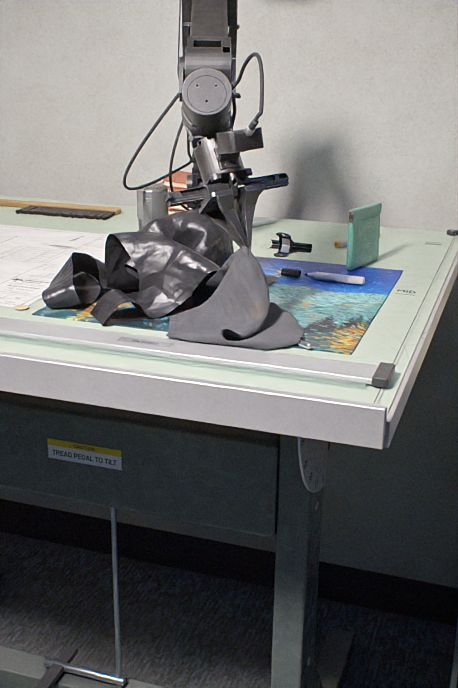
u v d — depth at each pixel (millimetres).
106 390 1004
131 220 1809
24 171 2098
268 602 2188
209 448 1358
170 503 1413
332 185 1877
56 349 1100
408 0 1718
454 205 1811
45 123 2042
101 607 2160
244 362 1040
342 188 1873
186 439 1366
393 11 1733
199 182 1574
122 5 1899
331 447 2070
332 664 1890
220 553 2258
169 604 2175
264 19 1815
